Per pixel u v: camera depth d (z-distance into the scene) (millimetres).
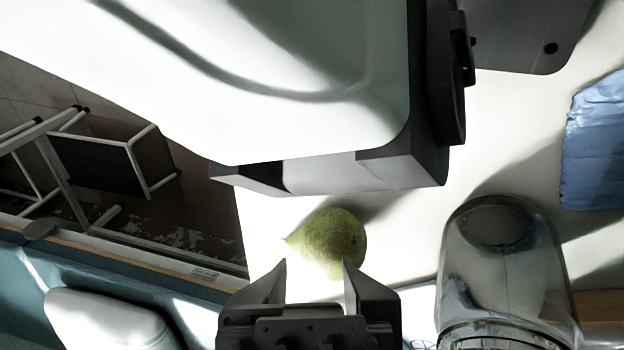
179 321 949
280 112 79
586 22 203
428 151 114
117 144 1411
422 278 356
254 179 125
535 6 197
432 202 301
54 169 1607
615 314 269
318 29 69
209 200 1765
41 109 1764
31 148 1973
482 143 259
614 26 200
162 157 1694
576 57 213
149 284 909
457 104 140
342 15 76
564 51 204
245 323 183
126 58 60
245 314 183
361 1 83
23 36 56
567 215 271
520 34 206
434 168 120
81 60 61
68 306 948
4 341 1493
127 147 1410
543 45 205
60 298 966
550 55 207
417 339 403
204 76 65
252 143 98
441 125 118
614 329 267
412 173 111
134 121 1616
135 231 1938
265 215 376
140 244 1746
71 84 1606
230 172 119
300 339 172
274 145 99
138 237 1905
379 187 131
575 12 193
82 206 2089
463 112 139
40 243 1015
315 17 68
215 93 71
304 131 89
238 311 183
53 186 2124
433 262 339
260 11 57
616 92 211
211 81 67
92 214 2039
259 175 128
